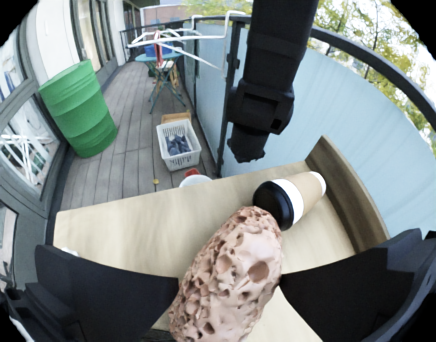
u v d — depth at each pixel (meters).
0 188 0.367
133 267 0.156
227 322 0.053
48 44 0.542
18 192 0.575
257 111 0.159
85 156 1.319
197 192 0.223
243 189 0.230
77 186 1.128
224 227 0.115
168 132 1.572
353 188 0.175
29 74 0.528
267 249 0.073
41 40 0.404
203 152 1.429
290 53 0.096
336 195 0.210
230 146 0.261
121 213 0.195
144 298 0.053
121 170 1.262
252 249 0.073
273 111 0.154
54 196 1.034
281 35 0.085
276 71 0.116
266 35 0.089
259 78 0.128
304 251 0.178
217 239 0.098
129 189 1.161
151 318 0.052
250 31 0.093
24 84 0.507
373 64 0.105
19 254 0.418
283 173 0.252
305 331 0.112
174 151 1.250
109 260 0.156
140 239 0.178
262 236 0.079
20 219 0.544
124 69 3.072
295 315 0.128
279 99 0.136
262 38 0.093
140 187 1.180
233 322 0.053
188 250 0.176
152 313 0.054
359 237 0.164
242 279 0.065
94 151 1.325
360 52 0.114
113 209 0.197
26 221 0.609
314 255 0.174
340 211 0.203
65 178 1.162
